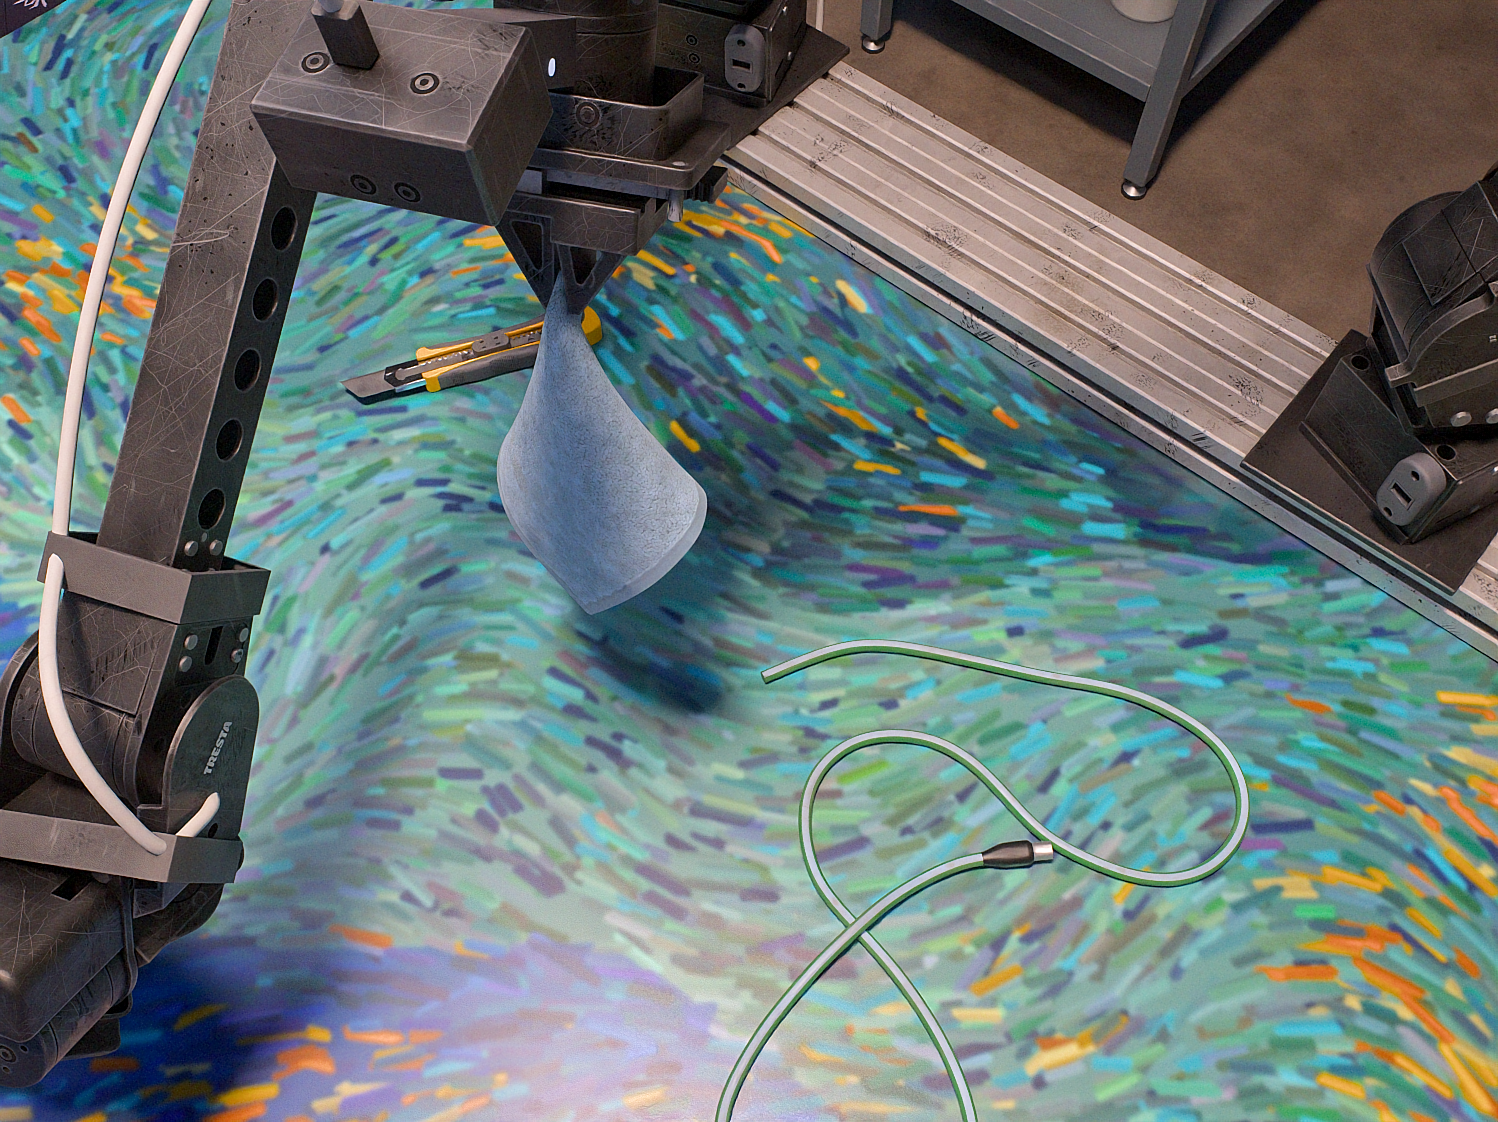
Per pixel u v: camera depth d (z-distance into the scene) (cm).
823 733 76.8
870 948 69.9
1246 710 77.5
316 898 71.9
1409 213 68.4
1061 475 85.8
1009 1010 68.9
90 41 107.0
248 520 84.0
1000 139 212.8
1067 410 88.5
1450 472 72.4
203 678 50.6
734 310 92.8
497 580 81.9
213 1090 66.9
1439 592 78.3
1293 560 82.7
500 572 82.1
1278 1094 66.9
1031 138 212.9
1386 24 227.0
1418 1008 69.0
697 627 80.2
